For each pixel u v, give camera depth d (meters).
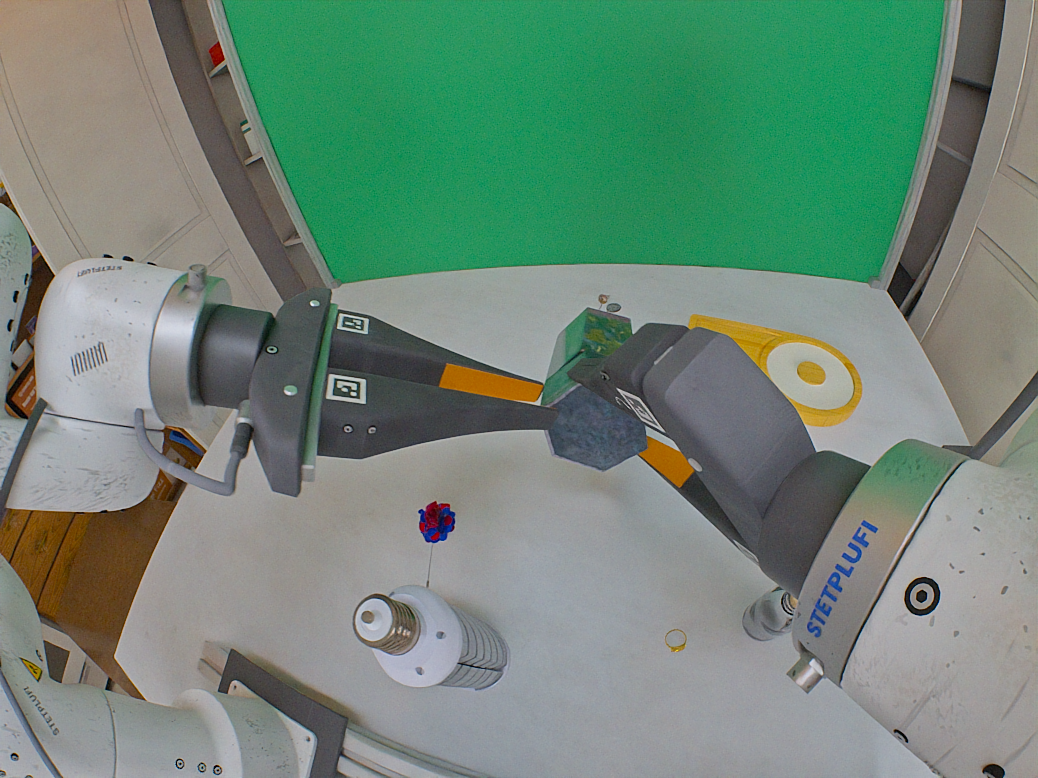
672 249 0.661
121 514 0.769
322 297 0.201
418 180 0.610
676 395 0.110
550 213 0.642
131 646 0.278
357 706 0.277
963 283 0.520
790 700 0.252
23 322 0.588
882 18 0.270
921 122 0.364
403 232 0.701
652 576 0.347
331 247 0.741
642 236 0.651
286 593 0.354
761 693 0.262
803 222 0.563
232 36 0.340
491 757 0.250
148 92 0.388
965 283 0.514
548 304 0.640
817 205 0.533
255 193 0.957
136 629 0.298
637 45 0.403
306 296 0.194
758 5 0.320
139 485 0.109
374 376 0.179
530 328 0.603
